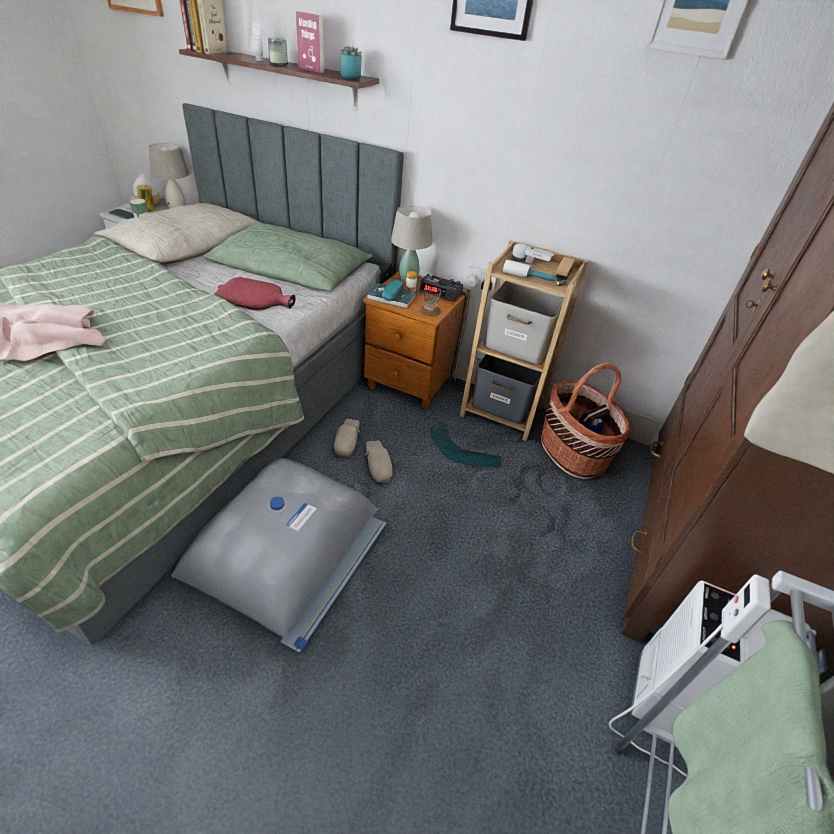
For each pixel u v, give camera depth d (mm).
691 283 2164
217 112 2622
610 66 1879
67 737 1505
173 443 1604
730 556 1482
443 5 2000
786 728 806
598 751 1588
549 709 1668
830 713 943
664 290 2226
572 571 2063
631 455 2598
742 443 1280
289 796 1442
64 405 1650
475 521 2210
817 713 797
